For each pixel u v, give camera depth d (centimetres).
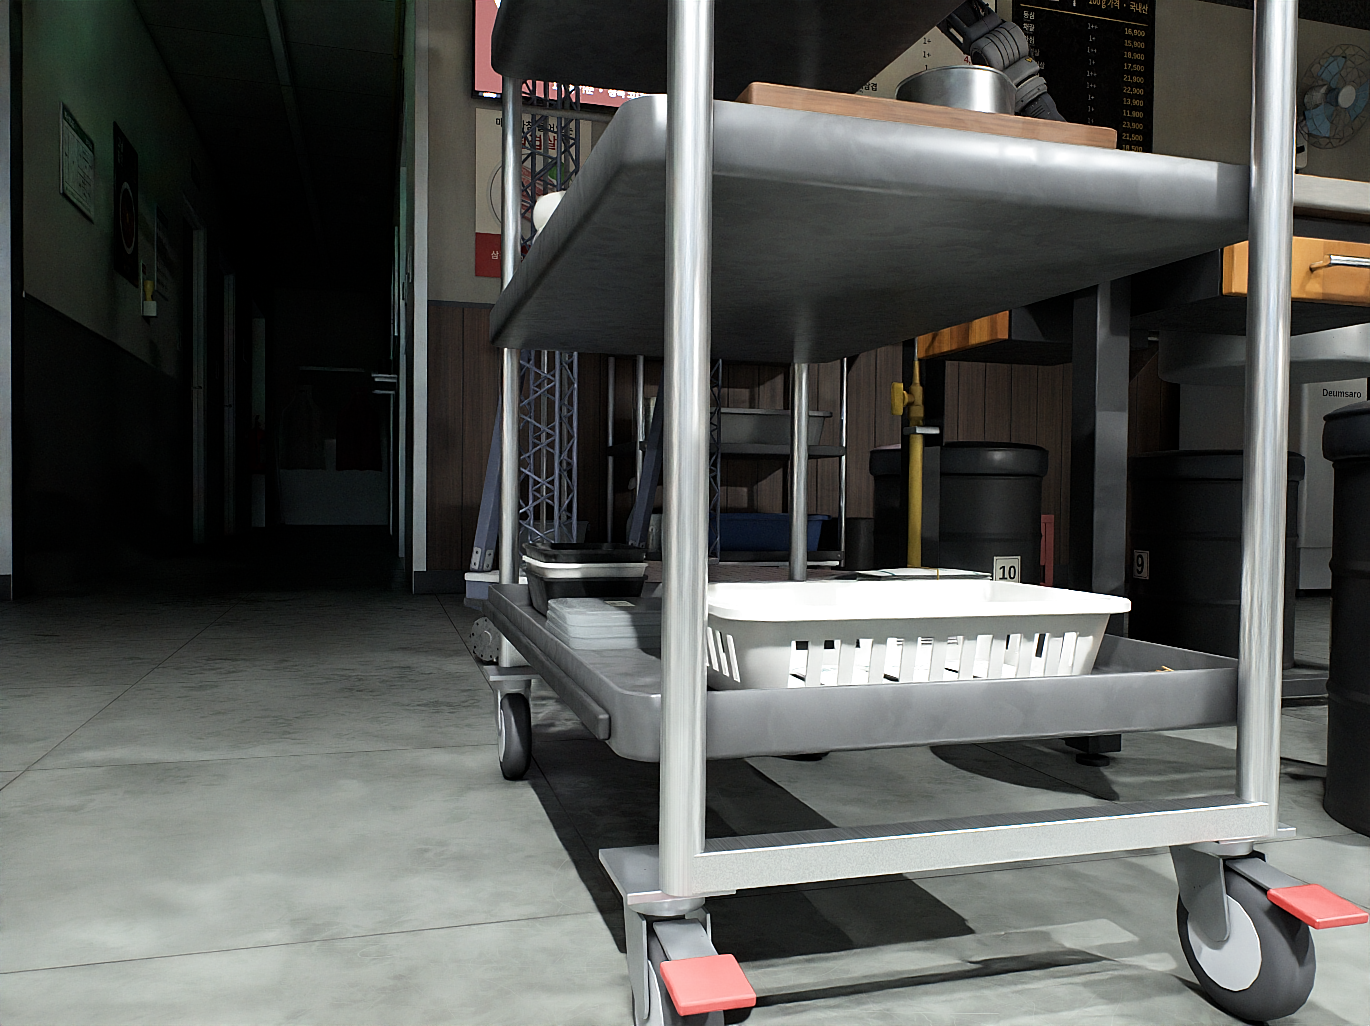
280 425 1138.3
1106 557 132.4
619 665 85.3
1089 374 132.6
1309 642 255.8
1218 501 210.7
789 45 118.1
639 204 64.8
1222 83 445.2
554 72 126.3
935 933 81.6
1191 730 155.4
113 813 109.8
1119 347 132.1
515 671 127.3
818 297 94.1
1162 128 437.2
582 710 64.7
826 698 60.9
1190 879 71.1
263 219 865.3
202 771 126.7
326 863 95.6
